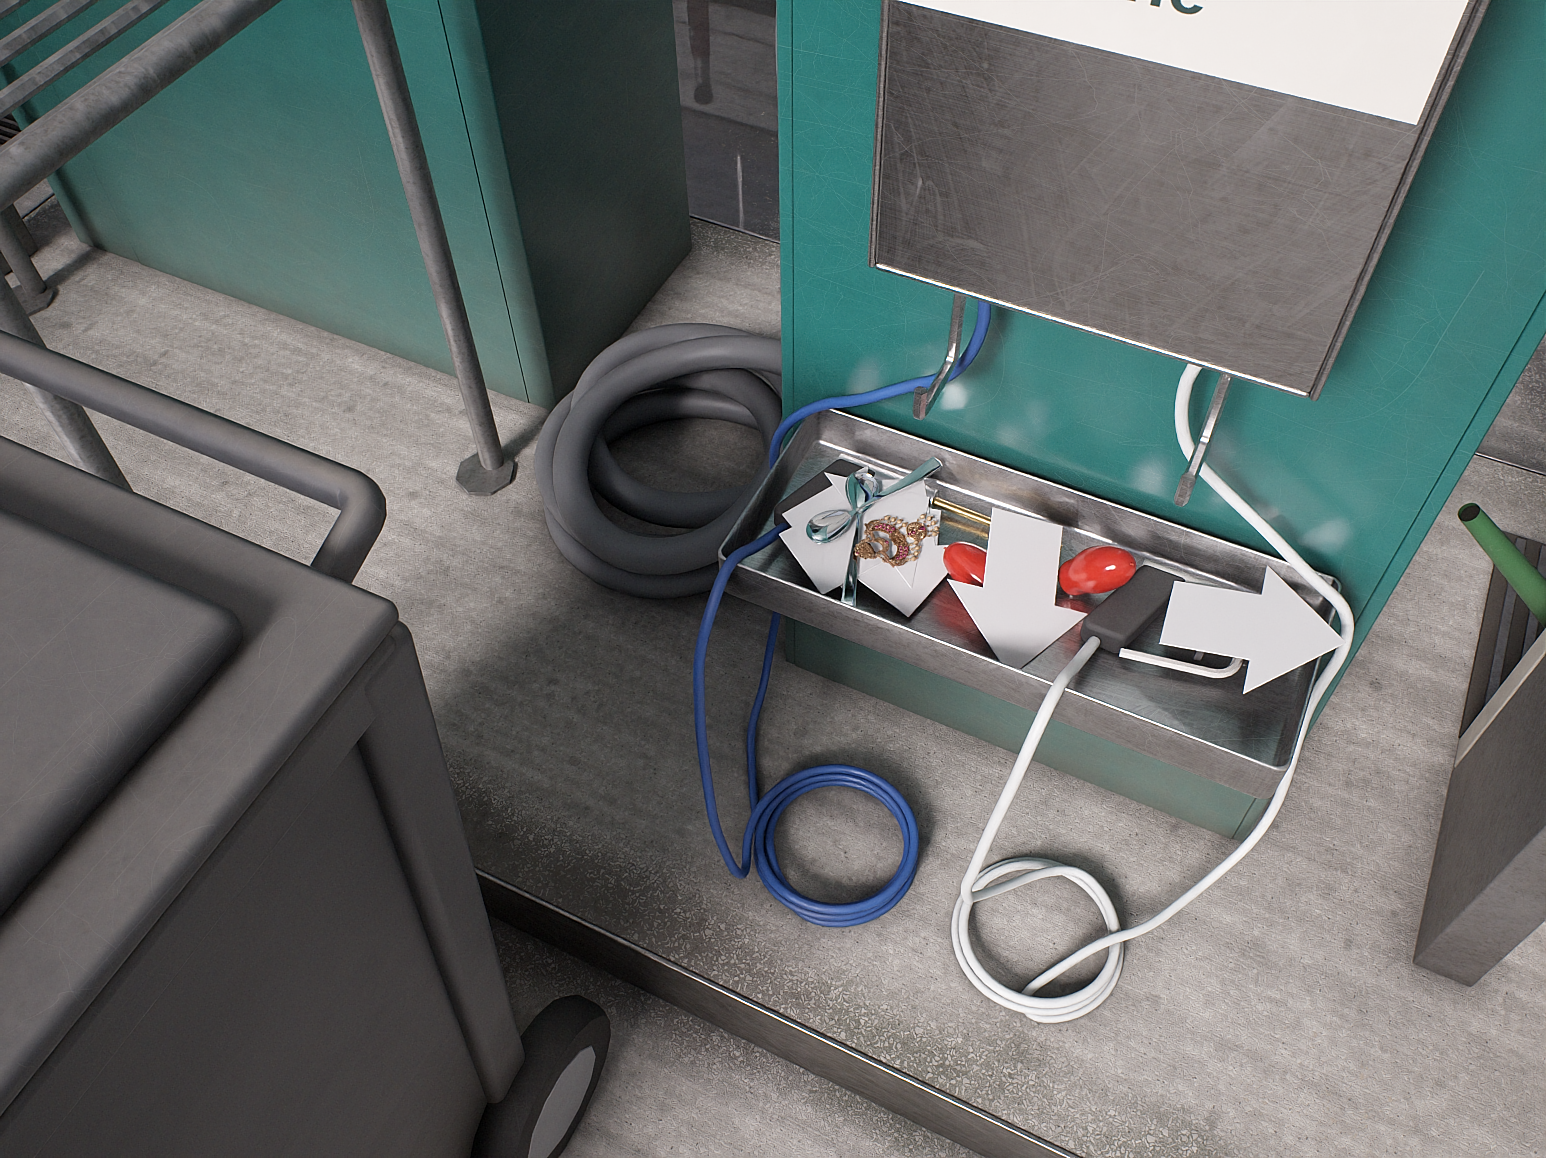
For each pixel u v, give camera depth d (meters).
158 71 1.074
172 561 0.716
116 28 1.121
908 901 1.422
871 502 1.159
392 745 0.750
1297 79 0.714
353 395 1.899
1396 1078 1.303
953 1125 1.344
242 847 0.648
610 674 1.604
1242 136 0.752
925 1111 1.351
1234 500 1.037
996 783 1.507
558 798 1.503
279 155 1.723
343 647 0.681
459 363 1.645
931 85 0.818
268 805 0.656
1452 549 1.703
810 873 1.443
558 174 1.651
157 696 0.639
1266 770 0.989
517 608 1.666
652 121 1.824
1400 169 0.725
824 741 1.543
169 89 1.724
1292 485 1.055
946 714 1.535
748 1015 1.381
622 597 1.674
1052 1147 1.266
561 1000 1.313
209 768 0.638
